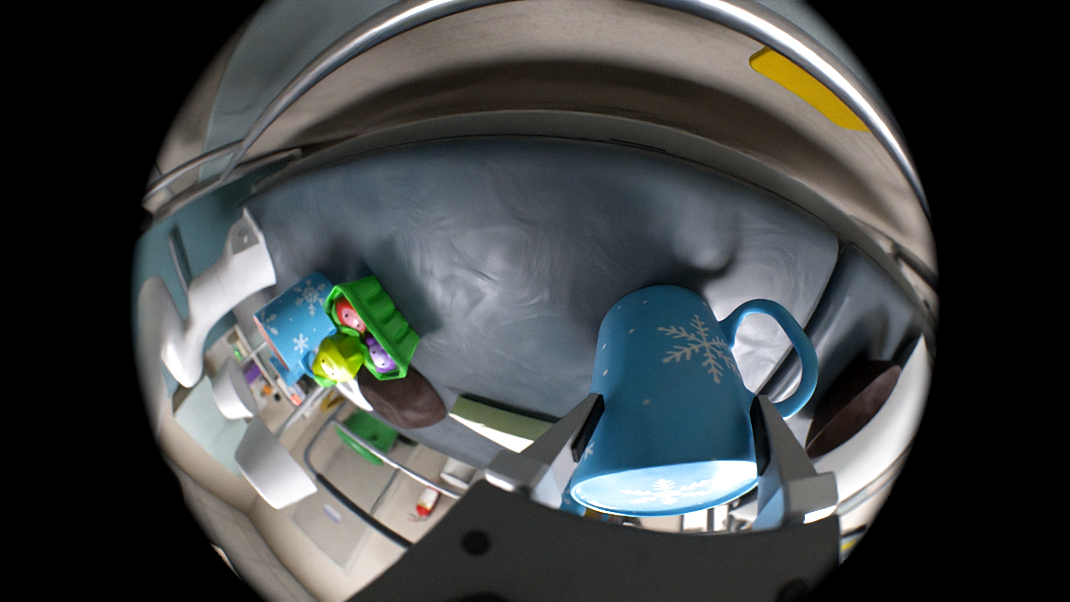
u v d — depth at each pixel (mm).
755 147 430
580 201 144
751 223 113
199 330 161
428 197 169
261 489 142
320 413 2274
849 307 96
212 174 202
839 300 103
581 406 95
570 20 143
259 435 198
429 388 313
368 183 176
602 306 177
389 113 570
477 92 477
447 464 1825
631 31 143
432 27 143
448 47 205
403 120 749
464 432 373
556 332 202
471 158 147
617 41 175
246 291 291
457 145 148
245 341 998
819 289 108
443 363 274
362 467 1879
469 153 147
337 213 205
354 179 177
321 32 60
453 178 157
